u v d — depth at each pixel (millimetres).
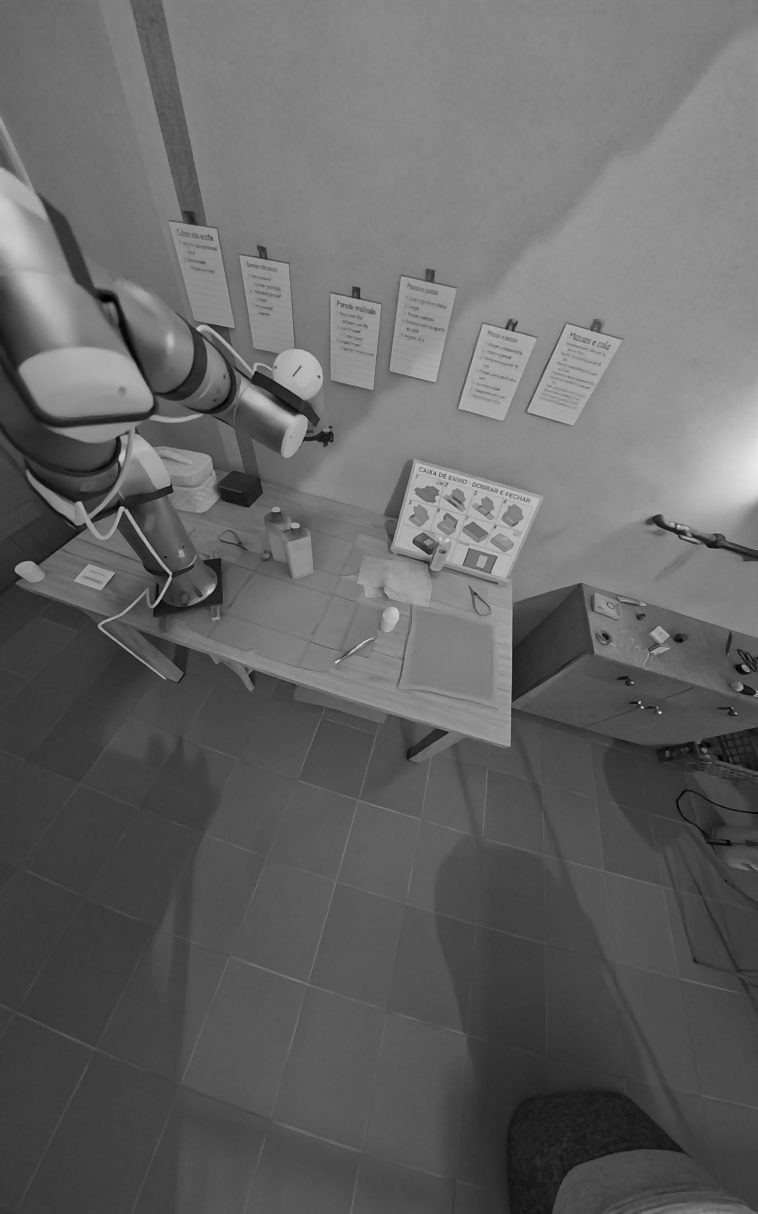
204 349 383
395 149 516
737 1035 989
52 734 1277
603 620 1108
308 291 720
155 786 1231
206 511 1085
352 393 890
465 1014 962
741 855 1258
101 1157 696
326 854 1185
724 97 391
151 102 528
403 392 853
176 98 518
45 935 925
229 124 533
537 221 542
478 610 982
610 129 442
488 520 988
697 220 487
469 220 565
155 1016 863
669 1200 566
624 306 599
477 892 1174
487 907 1148
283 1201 699
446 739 973
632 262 549
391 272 656
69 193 661
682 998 1039
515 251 582
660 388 687
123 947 941
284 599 902
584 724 1524
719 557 970
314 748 1420
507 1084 875
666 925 1171
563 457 874
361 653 833
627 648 1043
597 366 686
